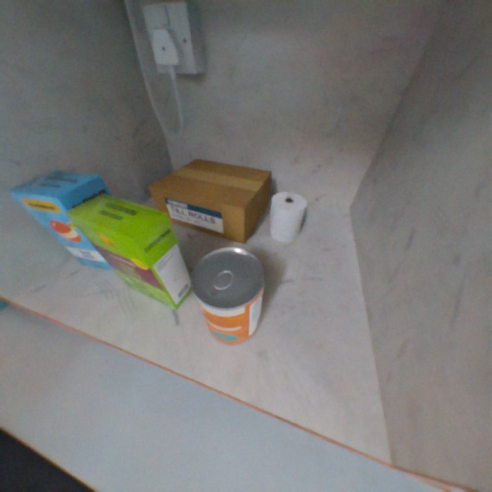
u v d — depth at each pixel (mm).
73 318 253
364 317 259
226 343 225
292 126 383
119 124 370
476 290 125
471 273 131
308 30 289
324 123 363
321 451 230
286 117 376
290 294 284
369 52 285
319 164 417
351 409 188
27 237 276
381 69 293
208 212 340
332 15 273
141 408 258
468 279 132
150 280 218
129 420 249
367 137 357
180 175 393
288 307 268
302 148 406
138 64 380
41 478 210
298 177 452
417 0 243
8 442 231
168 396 267
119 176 394
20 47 231
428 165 202
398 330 191
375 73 298
